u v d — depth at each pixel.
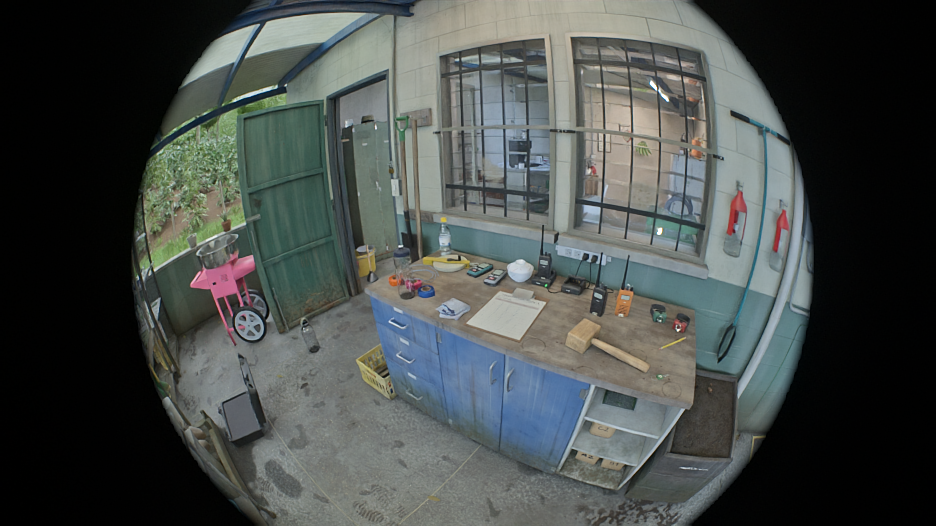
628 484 1.025
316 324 2.533
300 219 2.350
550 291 1.307
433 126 1.655
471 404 1.258
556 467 1.097
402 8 1.339
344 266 2.888
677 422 0.883
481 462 1.331
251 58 1.344
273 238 2.165
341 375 1.945
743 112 0.644
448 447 1.431
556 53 1.090
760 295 0.843
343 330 2.467
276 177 2.048
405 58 1.571
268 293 2.186
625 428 0.856
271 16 0.669
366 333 2.439
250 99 2.289
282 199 2.154
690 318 1.004
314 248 2.537
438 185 1.795
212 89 1.411
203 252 1.857
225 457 0.871
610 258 1.329
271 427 1.364
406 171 1.796
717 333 1.057
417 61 1.532
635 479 0.931
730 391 0.907
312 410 1.592
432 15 1.329
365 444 1.408
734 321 0.946
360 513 0.951
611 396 0.994
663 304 1.130
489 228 1.604
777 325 0.767
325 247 2.634
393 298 1.294
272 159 1.965
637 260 1.187
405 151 1.746
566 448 1.068
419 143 1.763
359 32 1.694
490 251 1.744
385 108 3.627
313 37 1.594
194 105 1.411
